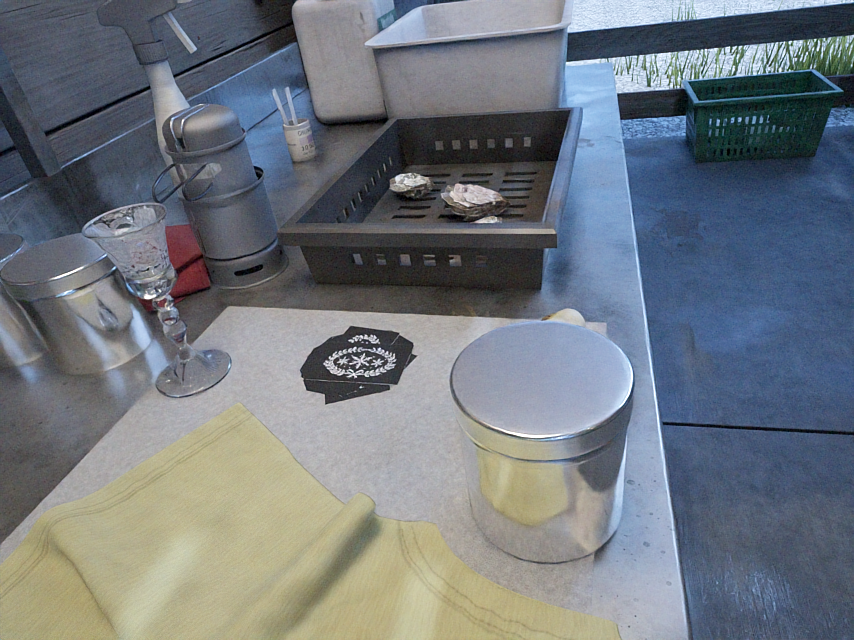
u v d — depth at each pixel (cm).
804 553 122.0
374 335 52.6
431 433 41.9
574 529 31.0
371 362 49.3
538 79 88.9
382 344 51.2
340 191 67.9
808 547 122.9
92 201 79.7
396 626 30.6
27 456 45.9
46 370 55.5
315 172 91.4
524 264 54.9
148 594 32.9
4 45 78.8
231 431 44.4
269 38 144.1
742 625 112.0
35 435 47.9
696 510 133.1
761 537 126.0
